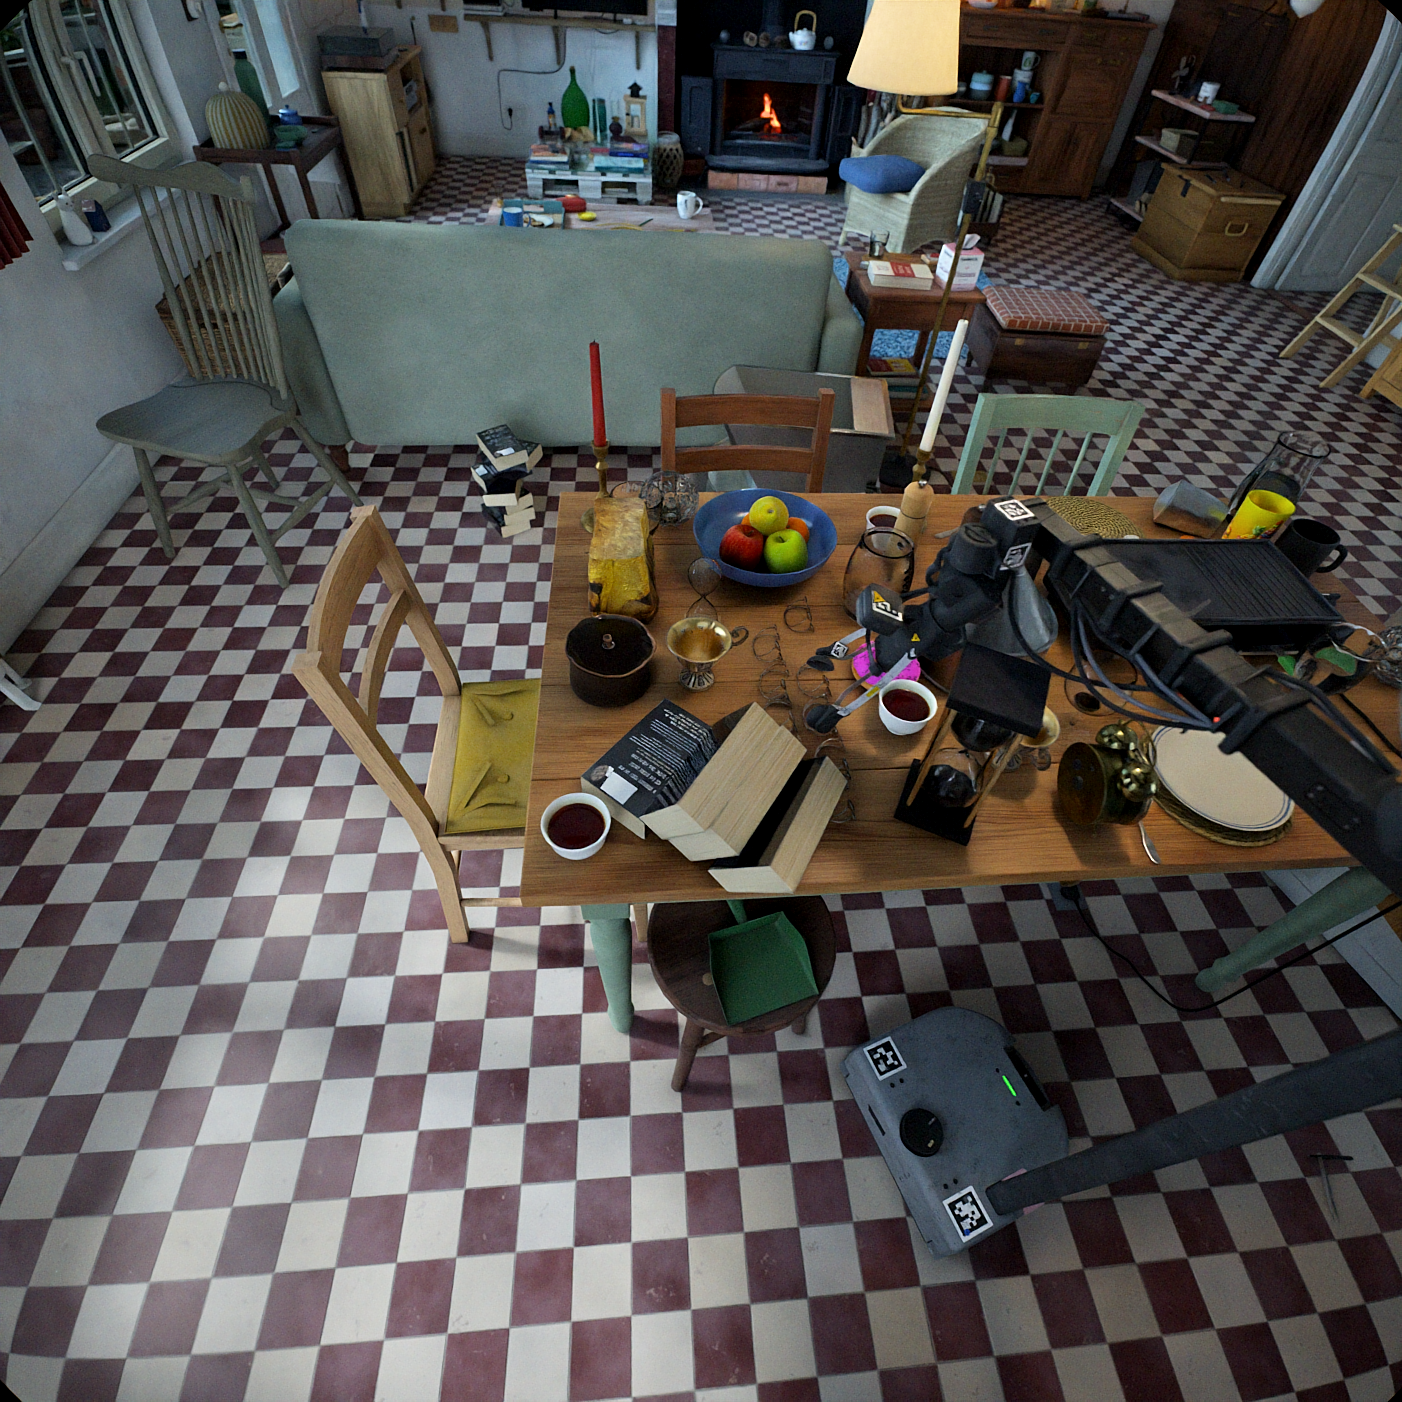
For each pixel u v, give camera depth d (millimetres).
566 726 1030
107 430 2009
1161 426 3354
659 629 1171
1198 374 3764
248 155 2966
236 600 2246
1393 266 4665
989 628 1034
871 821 954
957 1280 1237
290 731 1927
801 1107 1402
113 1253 1197
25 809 1730
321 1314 1163
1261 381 3752
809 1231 1272
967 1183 1196
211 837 1711
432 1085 1392
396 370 2406
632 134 5197
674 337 2396
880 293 2573
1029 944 1647
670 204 5181
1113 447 1586
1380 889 1196
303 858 1689
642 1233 1257
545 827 864
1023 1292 1230
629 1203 1285
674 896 886
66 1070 1372
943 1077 1303
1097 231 5349
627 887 874
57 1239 1203
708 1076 1430
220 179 1904
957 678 792
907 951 1622
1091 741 1065
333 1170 1292
